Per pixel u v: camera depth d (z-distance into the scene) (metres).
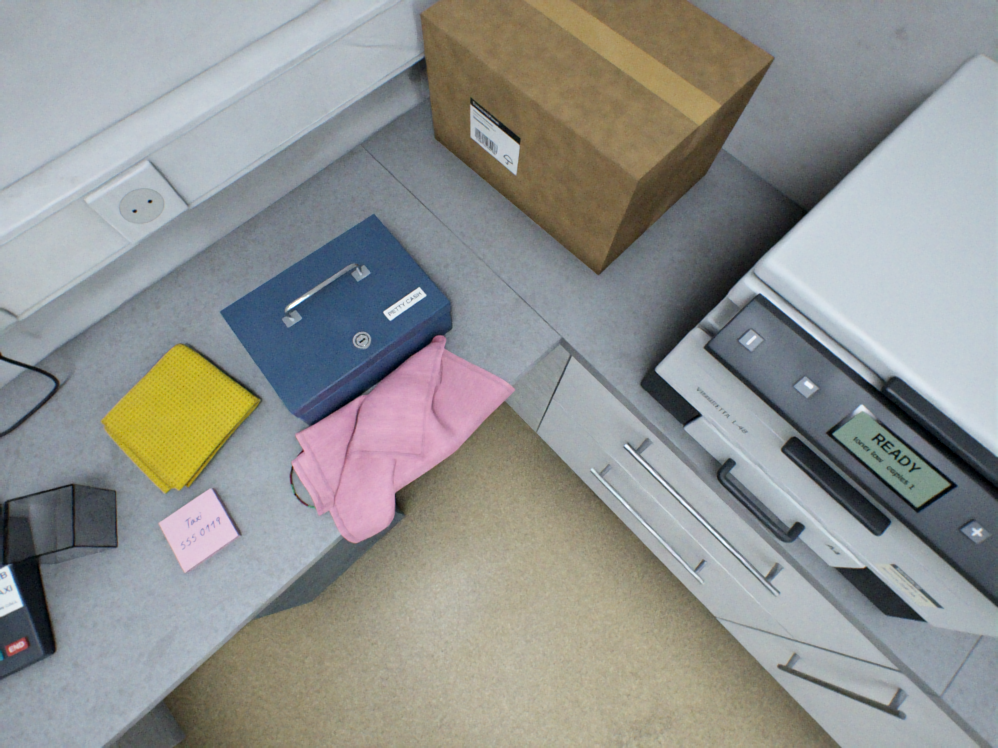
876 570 0.583
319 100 0.702
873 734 0.929
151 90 0.598
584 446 1.111
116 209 0.603
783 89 0.754
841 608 0.666
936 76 0.611
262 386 0.738
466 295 0.790
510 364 0.754
